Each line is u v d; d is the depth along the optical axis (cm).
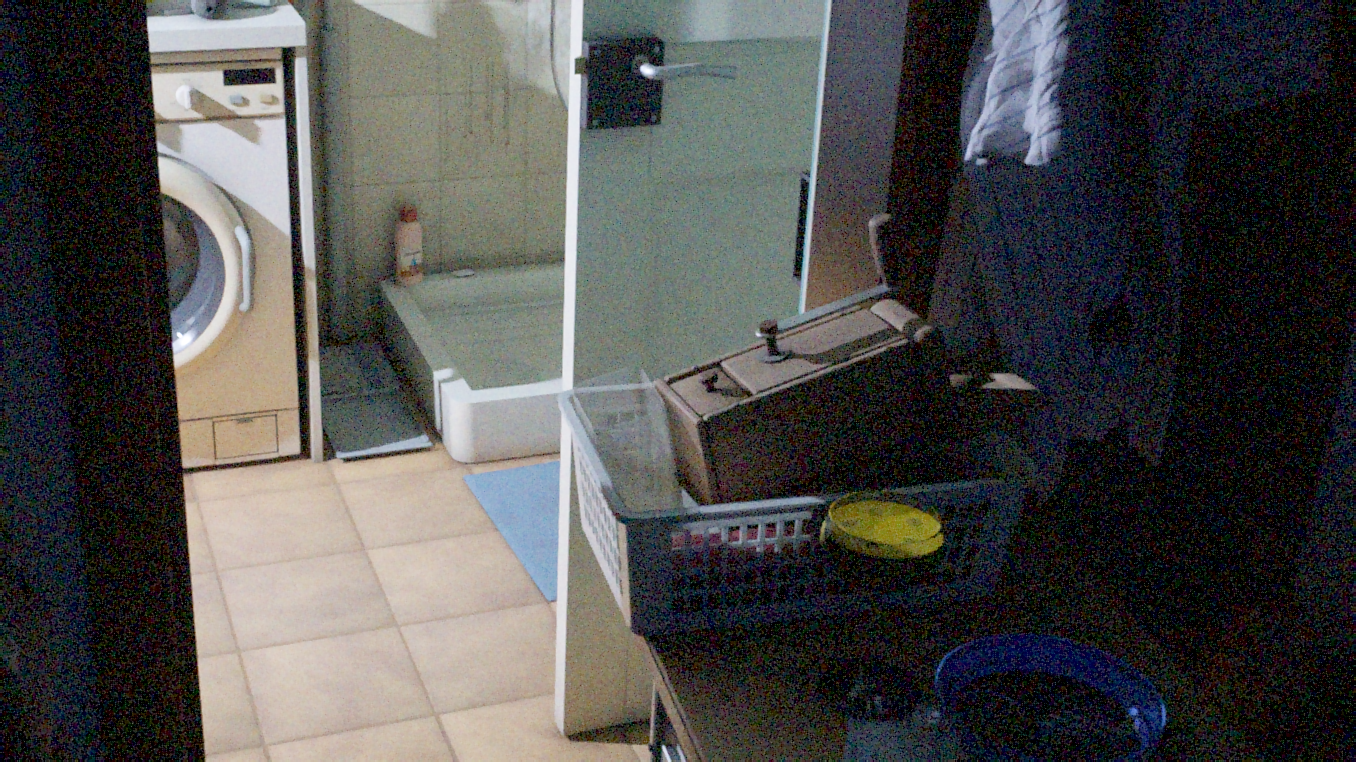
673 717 139.5
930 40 162.7
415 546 309.8
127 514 146.7
